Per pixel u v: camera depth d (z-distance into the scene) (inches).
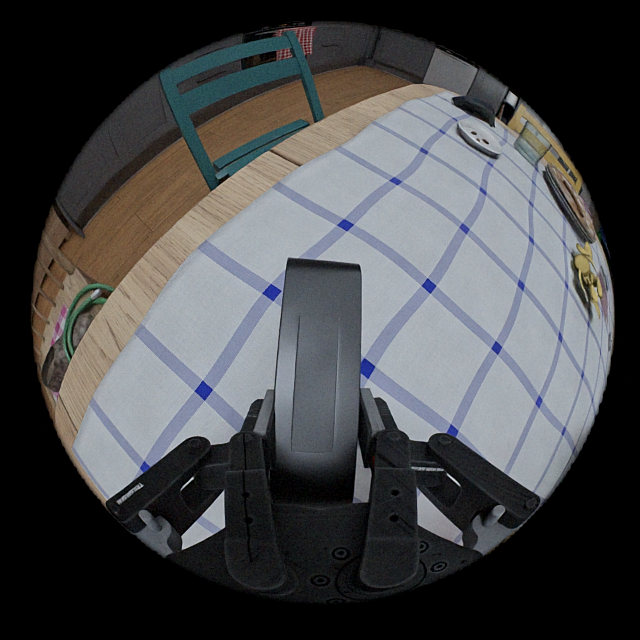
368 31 46.65
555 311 8.96
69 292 17.59
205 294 7.60
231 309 7.56
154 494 2.02
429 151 10.94
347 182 9.48
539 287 9.20
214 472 3.02
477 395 7.47
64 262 16.32
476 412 7.30
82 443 5.34
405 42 48.23
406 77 69.75
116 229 39.49
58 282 16.40
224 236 8.26
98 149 26.70
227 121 51.14
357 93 60.77
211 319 7.40
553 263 9.90
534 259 9.68
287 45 17.01
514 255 9.50
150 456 5.91
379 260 8.54
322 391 4.32
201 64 13.46
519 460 6.80
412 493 2.16
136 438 6.00
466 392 7.48
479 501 2.12
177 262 7.86
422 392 7.37
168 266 7.79
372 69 72.17
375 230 8.90
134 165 41.91
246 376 7.04
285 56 41.81
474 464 2.60
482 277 8.85
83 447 5.29
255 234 8.38
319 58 54.45
